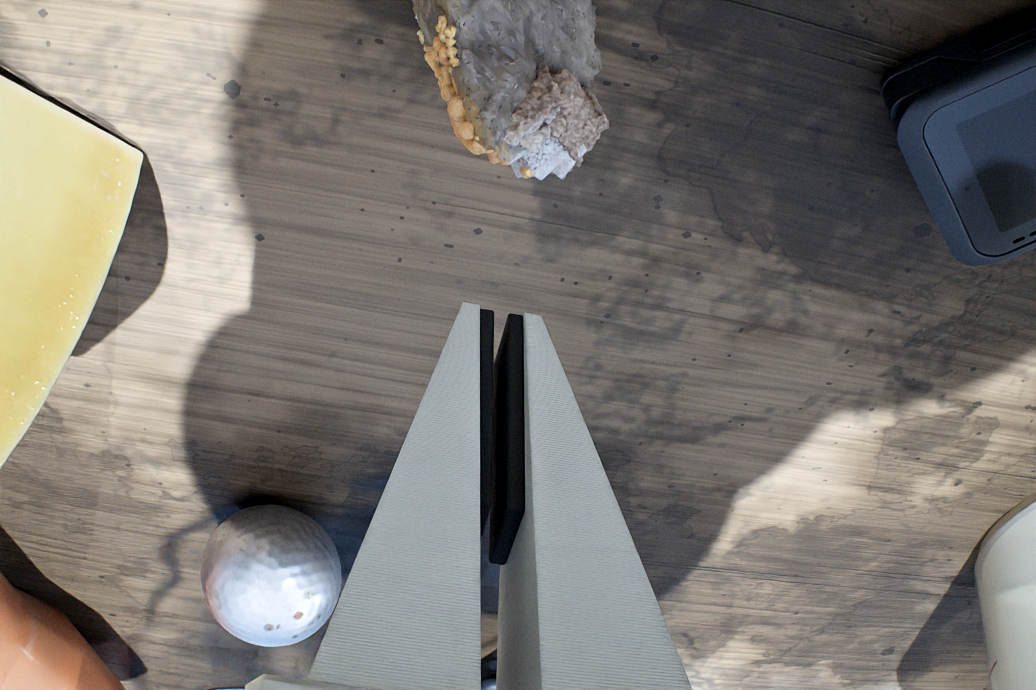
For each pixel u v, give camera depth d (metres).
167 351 0.311
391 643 0.110
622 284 0.293
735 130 0.257
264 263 0.287
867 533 0.381
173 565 0.393
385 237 0.281
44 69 0.241
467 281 0.293
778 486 0.359
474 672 0.110
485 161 0.264
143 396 0.326
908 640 0.442
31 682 0.378
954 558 0.395
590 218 0.277
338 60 0.243
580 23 0.213
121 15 0.232
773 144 0.260
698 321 0.303
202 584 0.345
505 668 0.130
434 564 0.119
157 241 0.281
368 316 0.302
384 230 0.280
